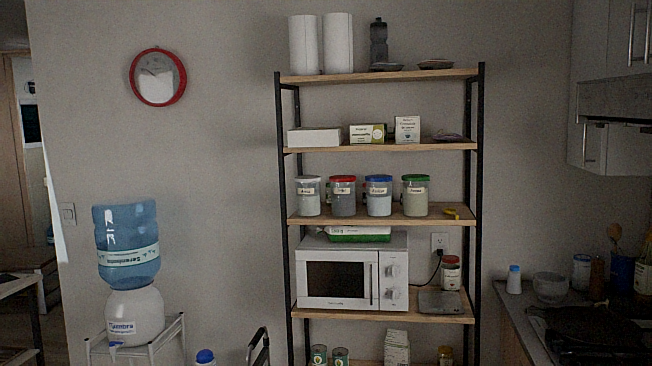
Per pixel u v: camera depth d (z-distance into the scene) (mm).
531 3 1918
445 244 2119
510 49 1957
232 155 2219
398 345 2130
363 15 2028
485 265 2113
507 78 1976
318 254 1877
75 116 2314
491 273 2114
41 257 4302
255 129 2182
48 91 2316
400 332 2146
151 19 2178
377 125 1782
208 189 2264
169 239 2338
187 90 2204
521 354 1760
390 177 1830
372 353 2263
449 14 1973
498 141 2021
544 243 2058
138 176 2311
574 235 2033
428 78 1839
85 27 2234
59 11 2242
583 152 1678
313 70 1828
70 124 2325
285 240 1877
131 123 2274
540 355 1475
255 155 2201
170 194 2299
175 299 2385
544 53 1939
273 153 2186
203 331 2388
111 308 2113
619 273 1895
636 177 1958
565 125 1969
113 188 2343
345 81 1846
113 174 2331
